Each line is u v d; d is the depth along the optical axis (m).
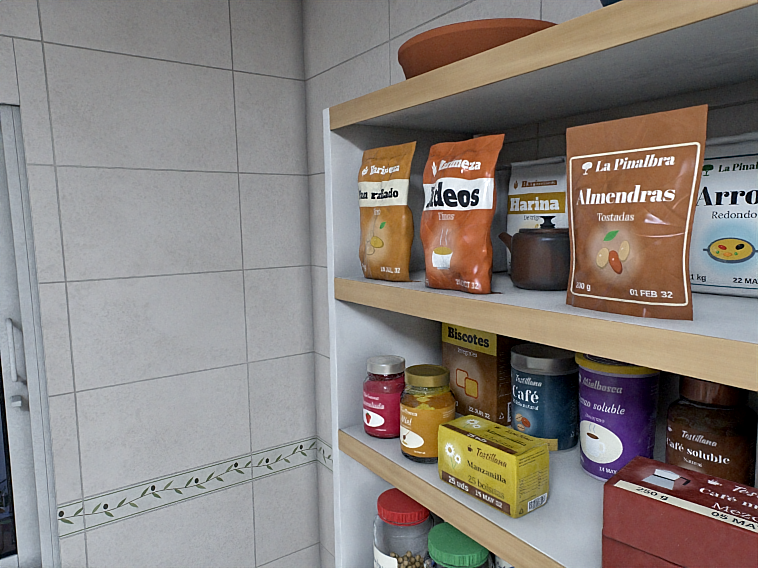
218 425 1.453
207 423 1.436
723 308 0.513
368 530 0.922
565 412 0.767
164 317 1.352
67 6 1.188
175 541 1.418
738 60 0.538
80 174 1.226
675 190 0.448
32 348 1.218
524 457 0.604
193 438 1.419
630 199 0.472
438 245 0.667
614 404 0.667
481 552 0.736
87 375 1.270
